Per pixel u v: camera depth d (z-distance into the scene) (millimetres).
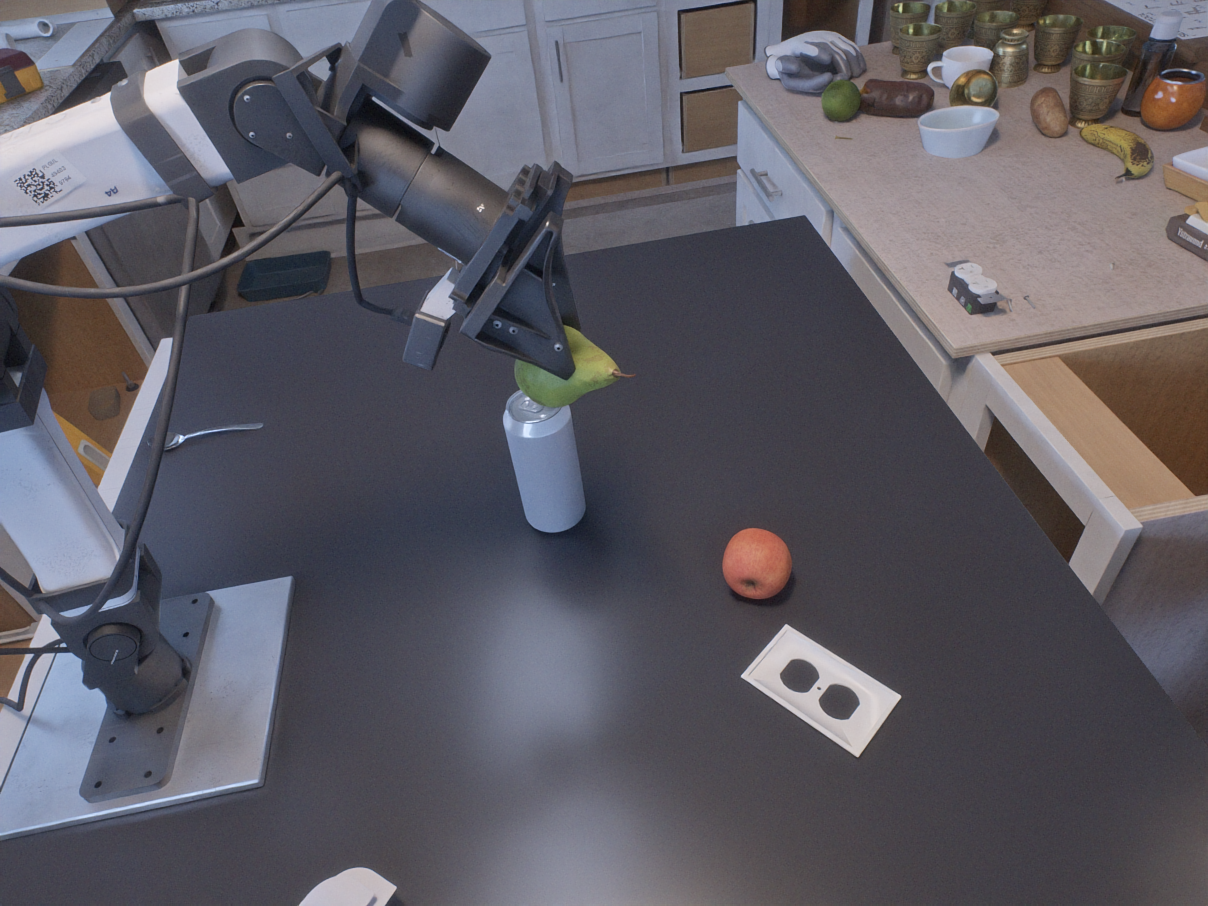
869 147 1479
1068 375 1011
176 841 664
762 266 1215
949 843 607
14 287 422
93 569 620
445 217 523
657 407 1001
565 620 784
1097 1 1664
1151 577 908
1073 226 1219
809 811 633
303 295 3063
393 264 3199
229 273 3266
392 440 1003
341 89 480
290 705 744
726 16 2928
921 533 821
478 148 3085
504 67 2910
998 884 585
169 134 452
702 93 3095
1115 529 842
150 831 672
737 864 610
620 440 964
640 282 1215
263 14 2693
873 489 870
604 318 1154
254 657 773
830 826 623
